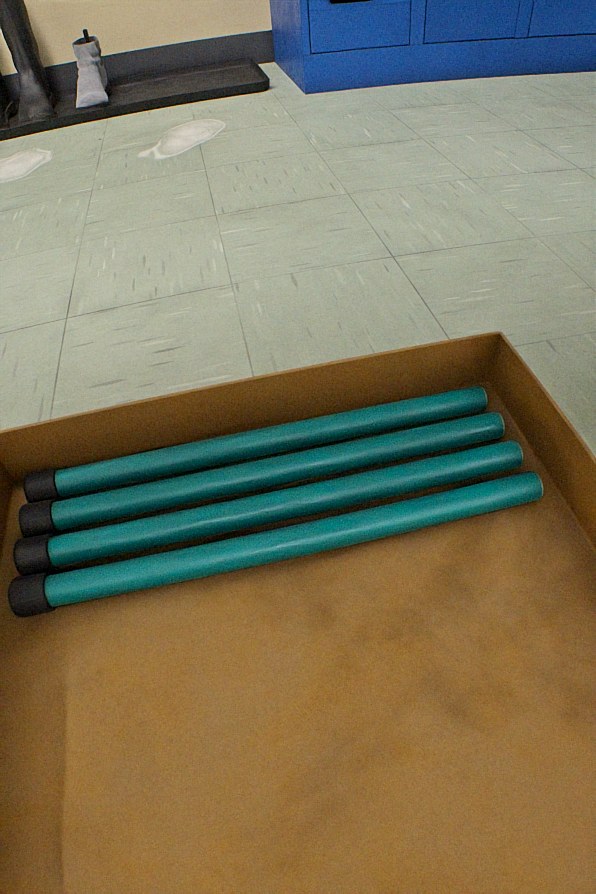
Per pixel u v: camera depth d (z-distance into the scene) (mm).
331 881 290
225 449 491
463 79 1399
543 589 403
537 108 1200
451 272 715
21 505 494
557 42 1362
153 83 1590
